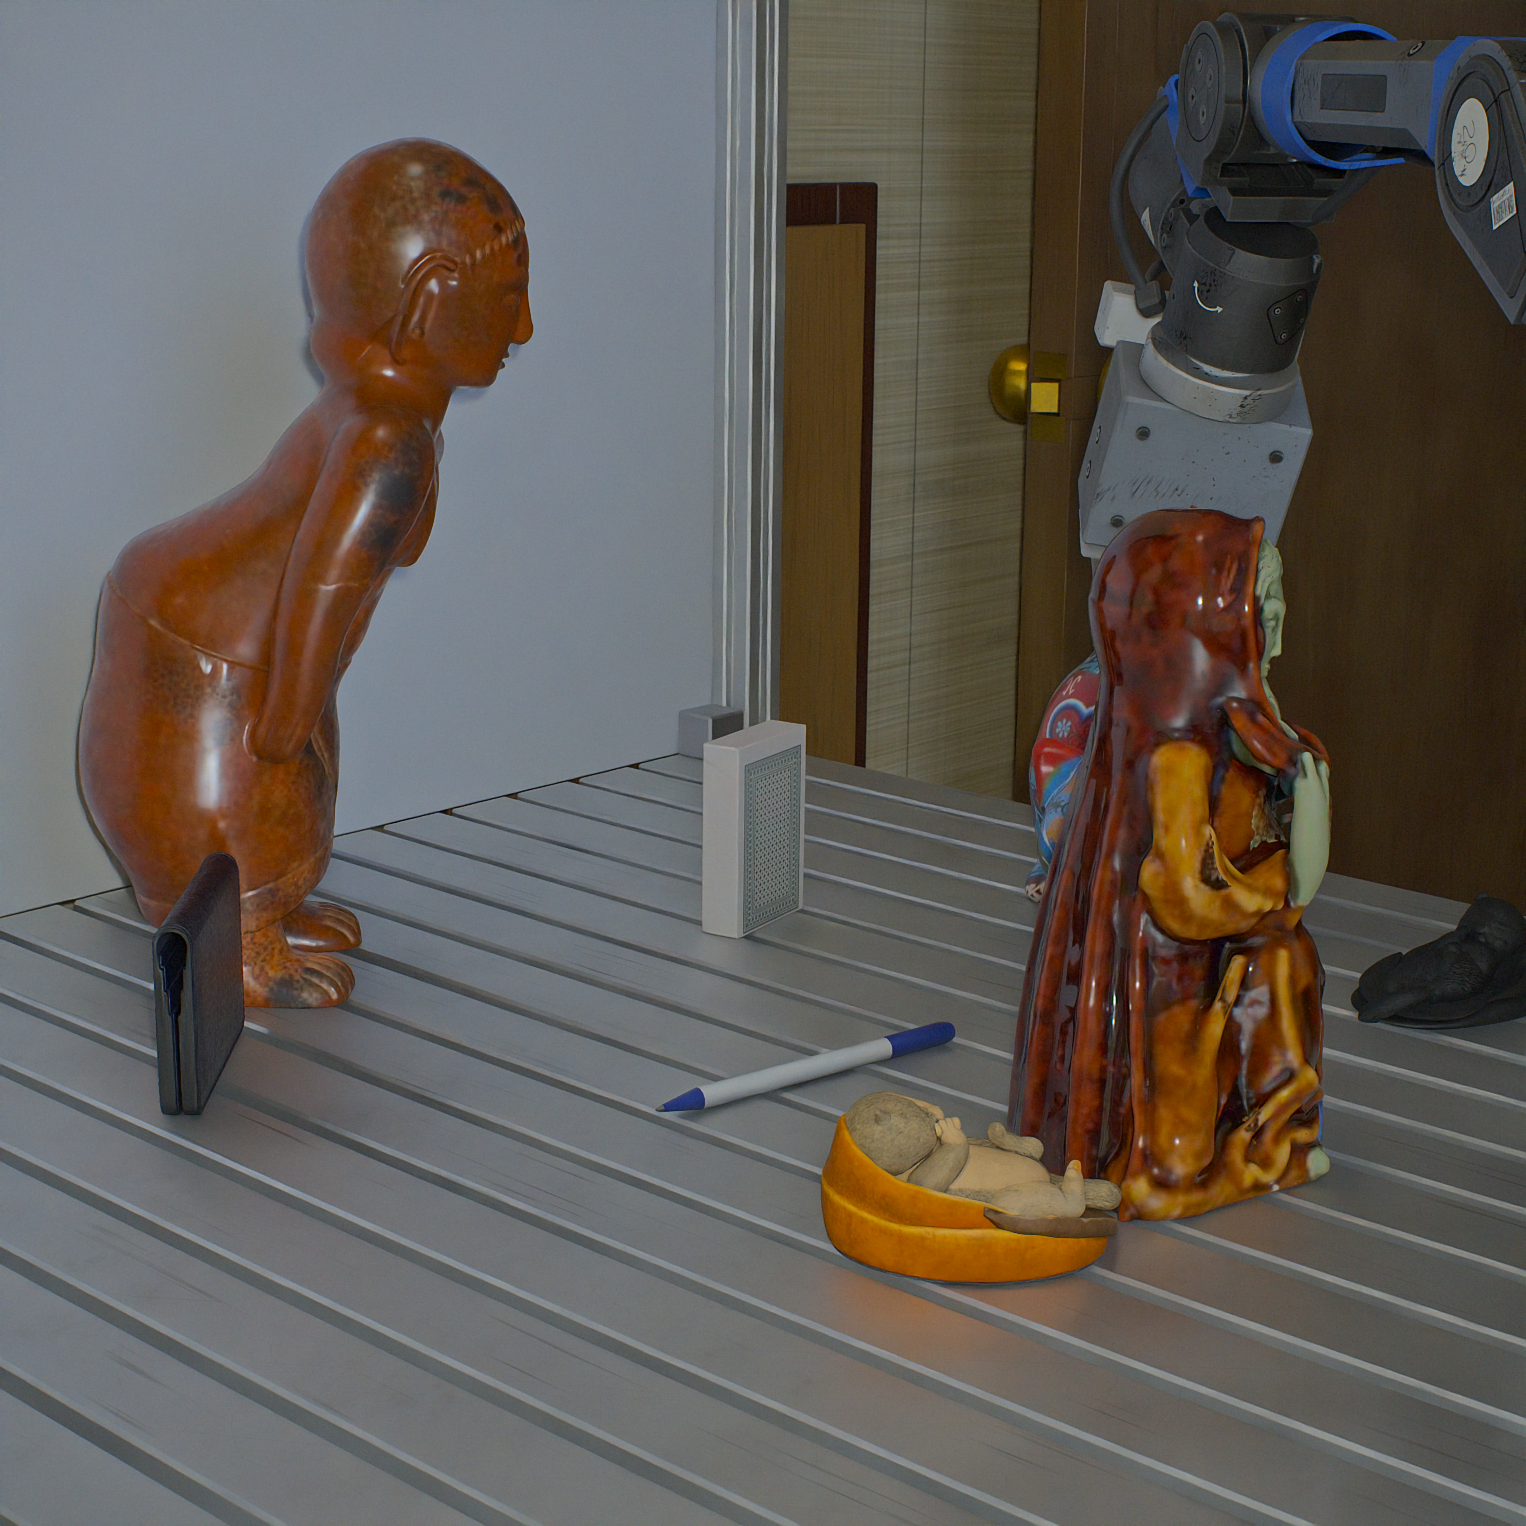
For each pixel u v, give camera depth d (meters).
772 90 1.491
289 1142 0.974
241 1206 0.917
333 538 1.055
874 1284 0.862
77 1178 0.938
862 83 1.721
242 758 1.096
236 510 1.097
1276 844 0.934
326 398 1.097
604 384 1.471
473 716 1.440
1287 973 0.925
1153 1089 0.916
